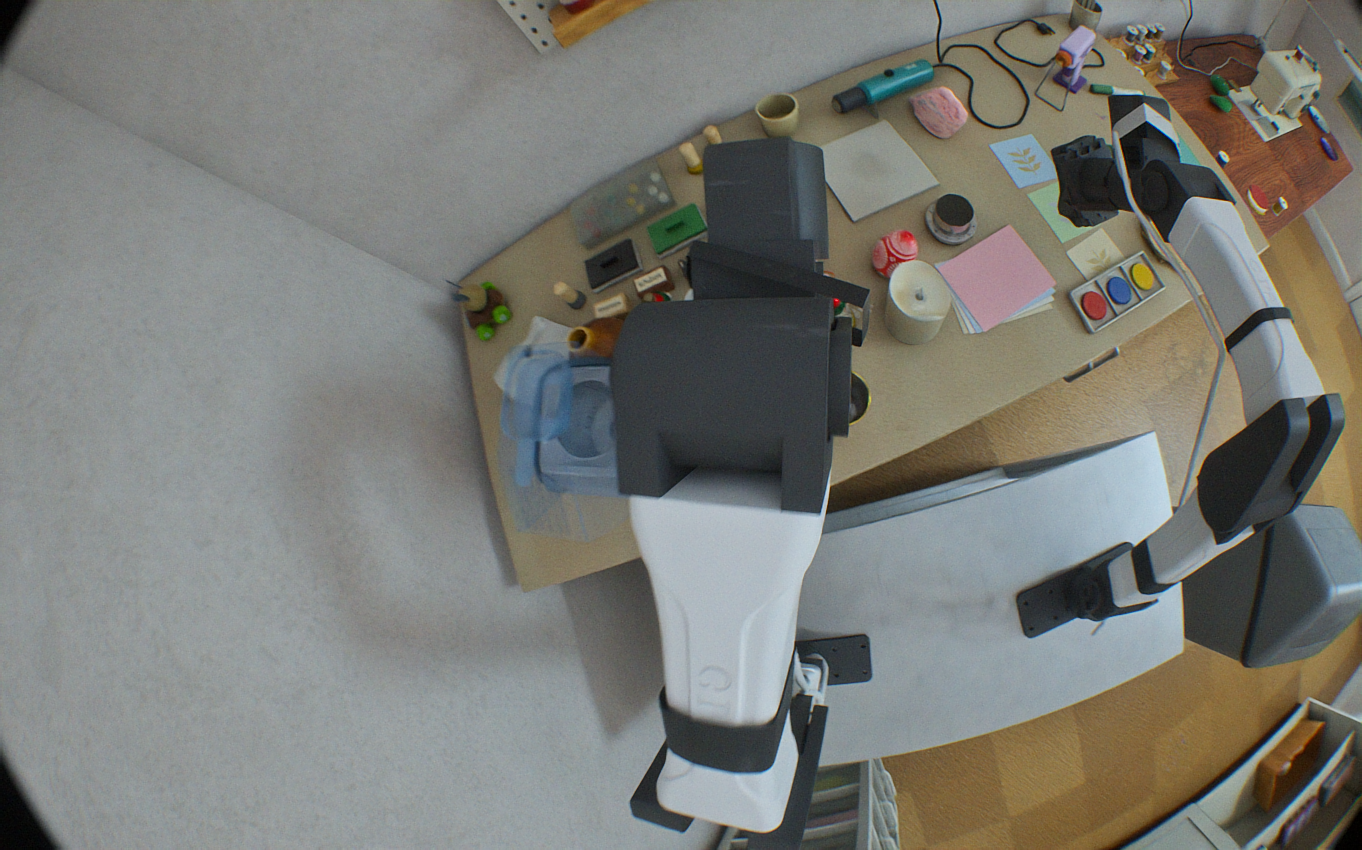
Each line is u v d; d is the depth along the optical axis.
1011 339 0.516
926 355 0.551
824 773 1.023
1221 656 0.769
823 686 0.445
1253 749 0.516
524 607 0.735
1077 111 0.513
